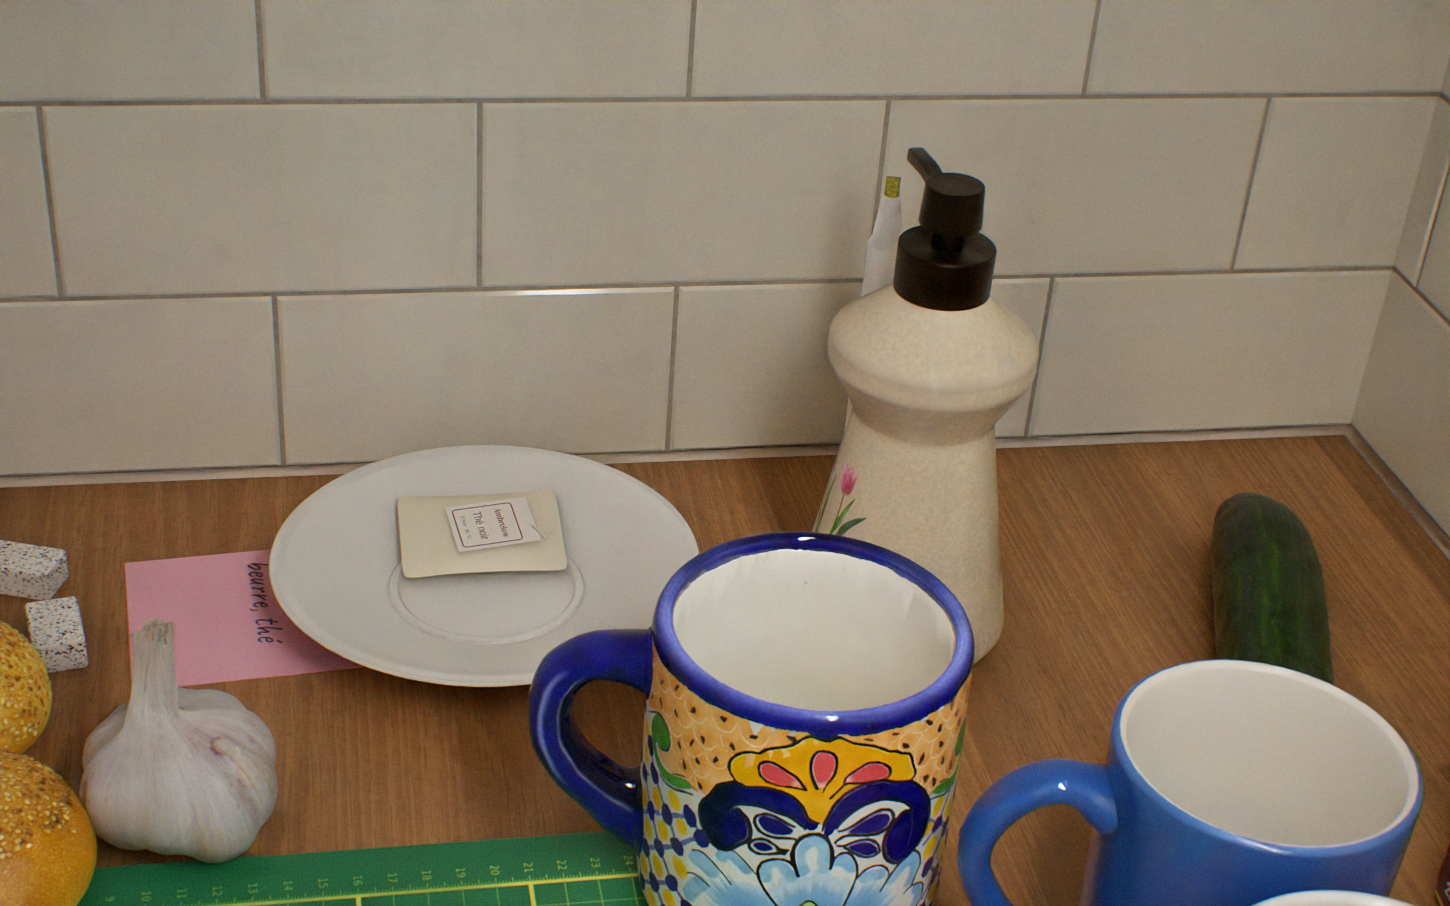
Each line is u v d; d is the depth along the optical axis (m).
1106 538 0.796
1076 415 0.853
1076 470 0.838
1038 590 0.763
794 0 0.733
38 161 0.716
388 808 0.639
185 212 0.736
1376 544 0.805
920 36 0.749
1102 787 0.539
